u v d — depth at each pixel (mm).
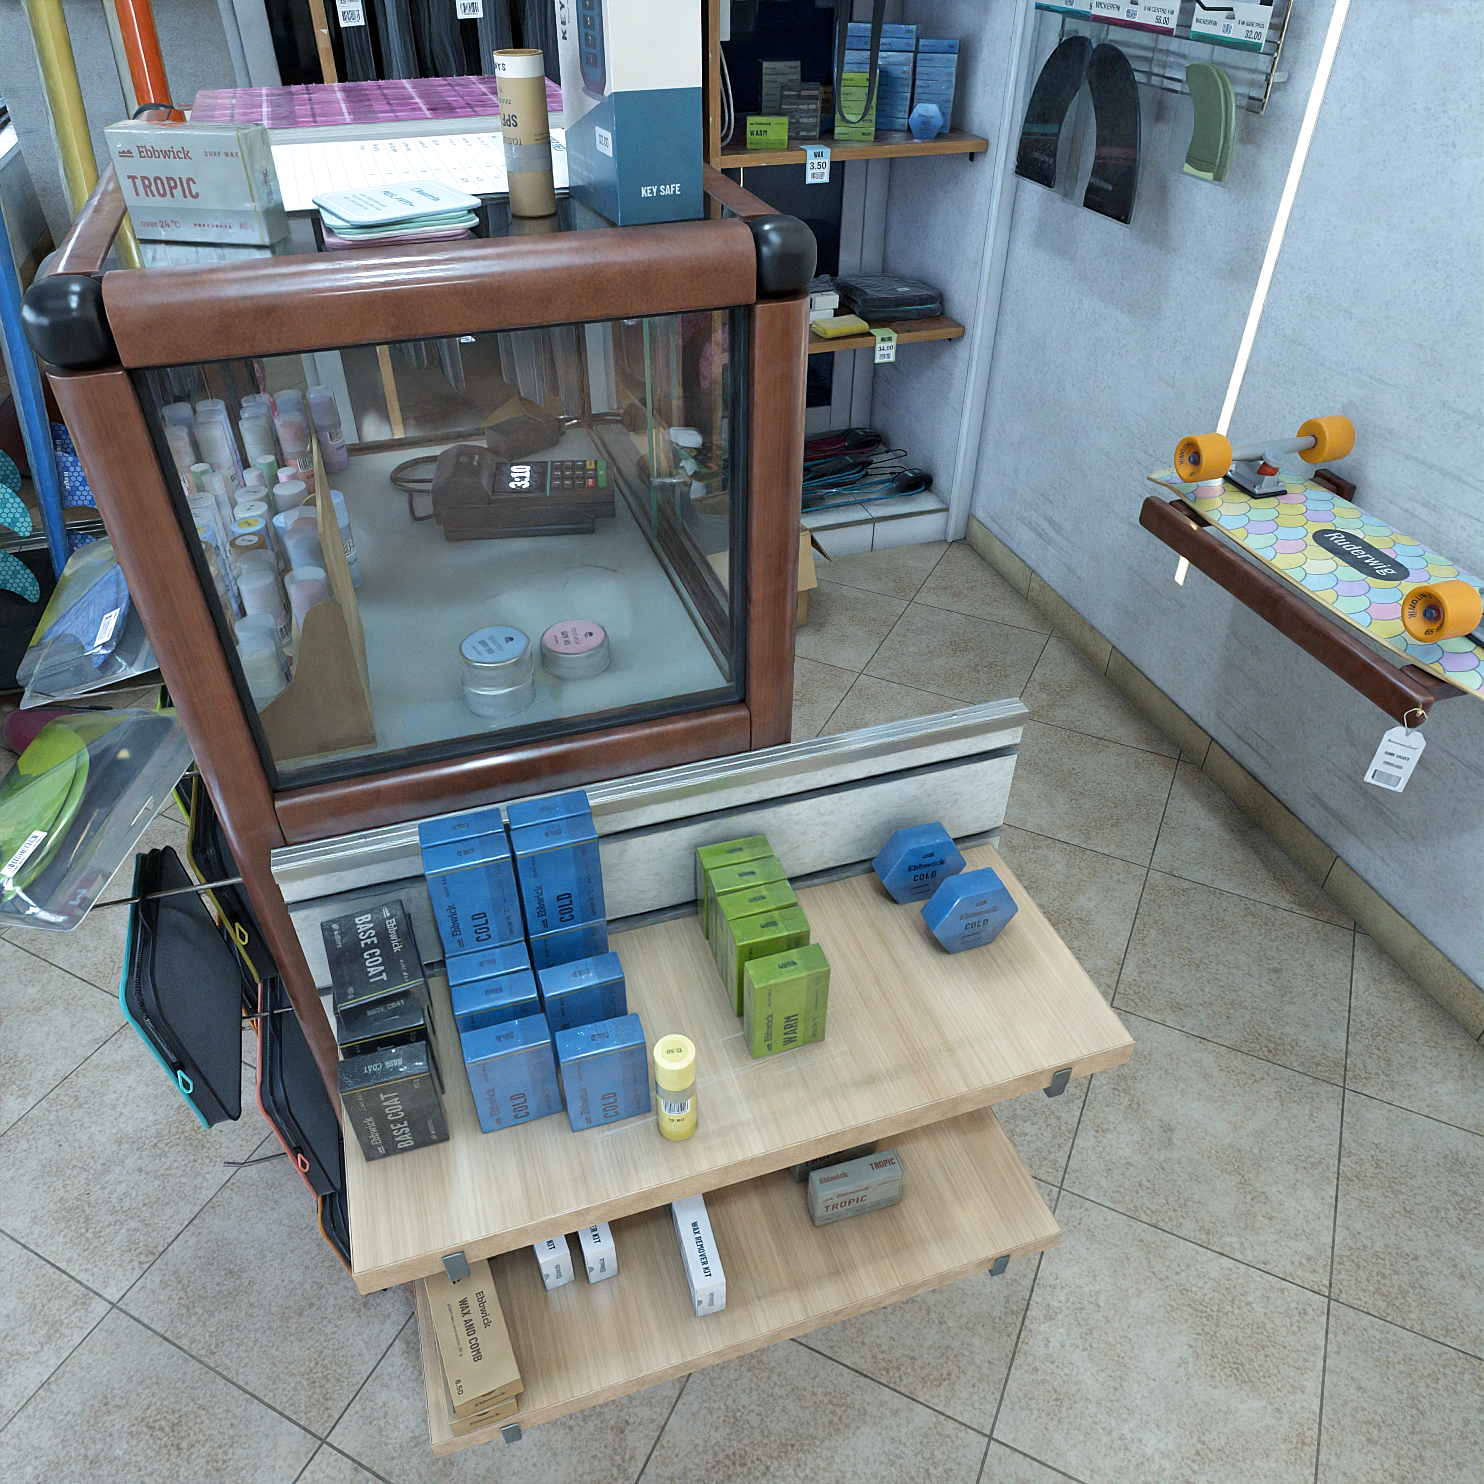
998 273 2422
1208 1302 1323
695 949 876
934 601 2593
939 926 844
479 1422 852
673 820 857
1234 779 2022
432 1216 703
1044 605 2528
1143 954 1751
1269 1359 1271
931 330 2504
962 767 905
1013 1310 1317
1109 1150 1483
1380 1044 1615
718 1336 913
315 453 778
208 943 918
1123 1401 1237
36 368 1948
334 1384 1250
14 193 4651
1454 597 1199
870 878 938
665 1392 1245
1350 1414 1224
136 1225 1397
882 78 2308
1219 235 1804
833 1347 1284
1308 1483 1171
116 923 1799
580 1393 878
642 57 576
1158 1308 1318
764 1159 742
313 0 1796
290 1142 1001
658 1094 721
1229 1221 1403
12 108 4350
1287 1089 1556
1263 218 1709
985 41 2228
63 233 4655
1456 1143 1488
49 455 2023
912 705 2271
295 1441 1204
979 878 846
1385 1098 1544
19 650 2255
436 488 1001
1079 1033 814
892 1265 960
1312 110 1581
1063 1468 1184
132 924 820
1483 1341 1285
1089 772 2104
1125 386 2110
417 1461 1189
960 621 2524
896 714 2247
